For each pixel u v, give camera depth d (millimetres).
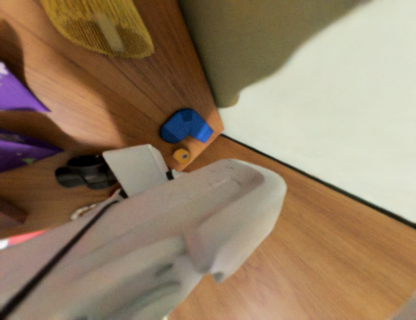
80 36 78
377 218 172
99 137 132
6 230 136
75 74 91
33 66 78
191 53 134
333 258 173
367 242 166
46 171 122
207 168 90
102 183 144
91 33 82
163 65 124
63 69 86
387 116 84
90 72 95
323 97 101
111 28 72
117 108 124
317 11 65
